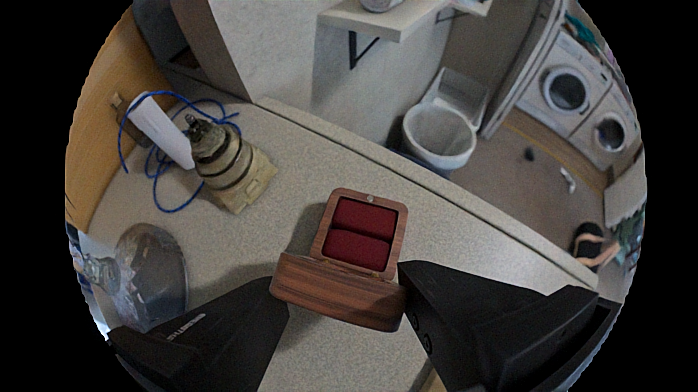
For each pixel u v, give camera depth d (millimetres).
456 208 185
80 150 124
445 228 177
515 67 985
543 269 156
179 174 205
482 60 1167
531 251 165
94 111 130
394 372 129
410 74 830
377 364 132
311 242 174
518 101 1475
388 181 197
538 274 154
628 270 781
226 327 53
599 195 1161
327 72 351
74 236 695
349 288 81
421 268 93
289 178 200
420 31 656
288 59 258
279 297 80
